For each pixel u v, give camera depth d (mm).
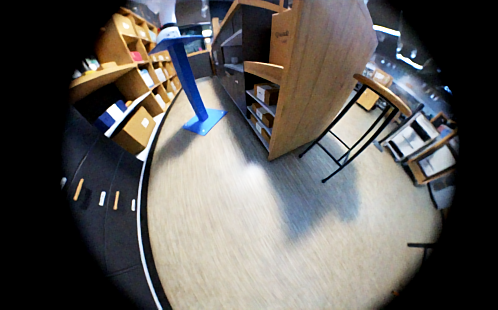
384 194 458
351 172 626
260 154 709
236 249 351
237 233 405
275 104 437
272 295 181
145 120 590
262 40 312
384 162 693
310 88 274
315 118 485
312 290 172
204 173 600
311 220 444
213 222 427
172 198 467
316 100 348
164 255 233
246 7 145
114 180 183
